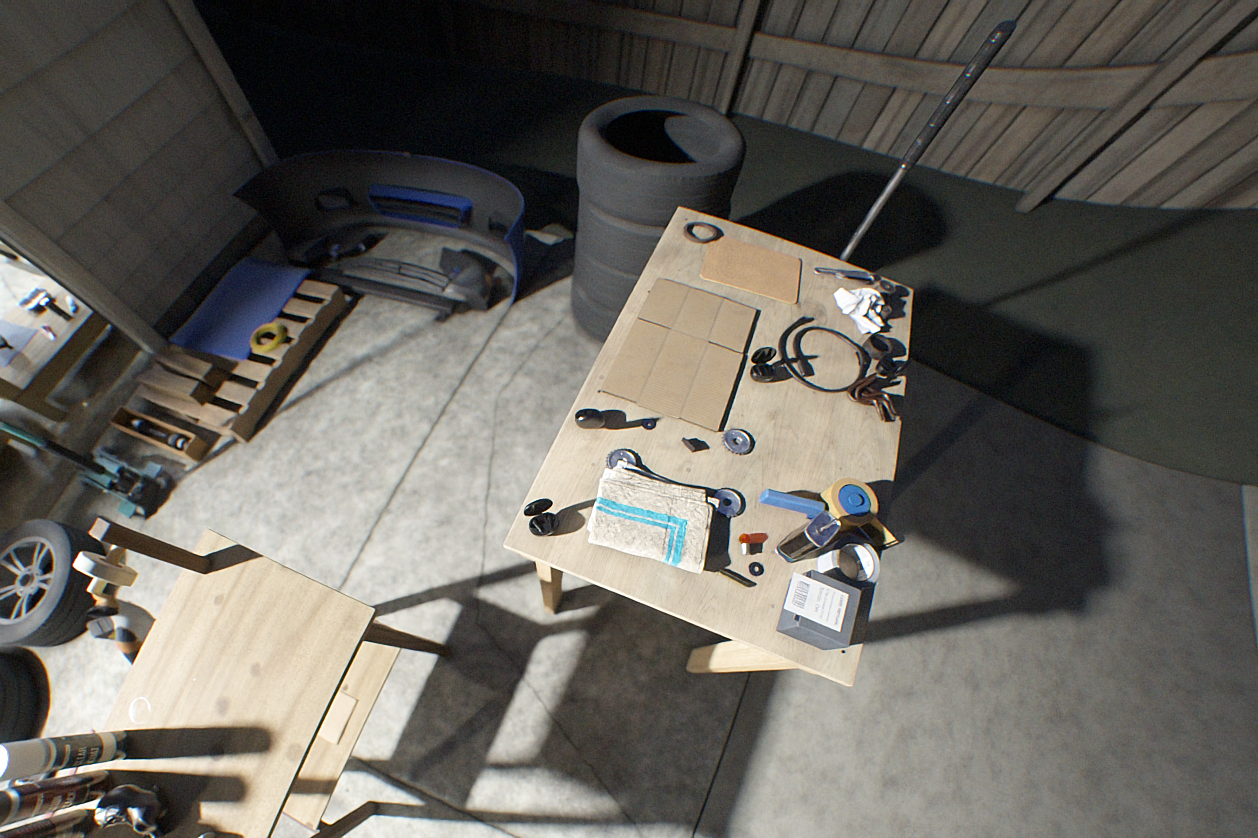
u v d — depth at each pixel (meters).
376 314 1.953
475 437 1.752
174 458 1.768
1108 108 1.939
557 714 1.468
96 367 1.949
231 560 0.805
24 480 1.769
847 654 0.722
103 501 1.722
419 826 1.375
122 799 0.633
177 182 1.648
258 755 0.708
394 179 1.875
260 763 0.704
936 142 2.197
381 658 1.205
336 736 1.147
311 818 1.091
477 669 1.510
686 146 1.368
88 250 1.485
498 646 1.530
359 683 1.187
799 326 0.917
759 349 0.821
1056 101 1.951
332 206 2.222
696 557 0.744
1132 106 1.889
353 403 1.812
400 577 1.601
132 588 1.606
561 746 1.440
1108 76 1.881
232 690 0.738
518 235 1.625
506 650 1.526
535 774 1.417
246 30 2.940
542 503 0.754
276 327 1.761
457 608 1.568
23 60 1.262
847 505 0.739
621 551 0.777
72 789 0.615
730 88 2.277
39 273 2.174
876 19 1.930
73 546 1.476
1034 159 2.126
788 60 2.116
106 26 1.369
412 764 1.428
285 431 1.784
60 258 1.422
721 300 0.928
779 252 0.983
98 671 1.514
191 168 1.670
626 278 1.496
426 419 1.780
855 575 0.760
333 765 1.129
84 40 1.341
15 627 1.361
